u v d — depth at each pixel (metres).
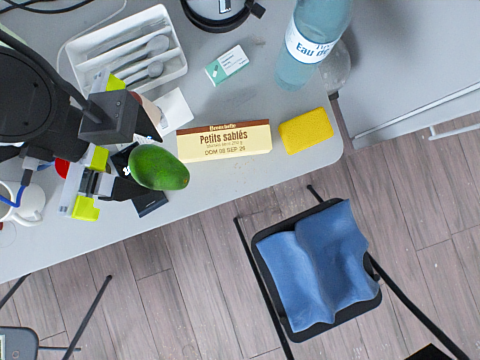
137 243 1.307
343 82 0.977
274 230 0.866
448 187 1.339
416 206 1.333
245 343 1.300
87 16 0.610
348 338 1.308
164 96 0.606
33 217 0.594
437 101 0.765
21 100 0.171
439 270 1.325
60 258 0.592
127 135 0.232
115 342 1.291
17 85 0.169
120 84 0.314
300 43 0.422
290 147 0.573
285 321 0.836
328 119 0.578
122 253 1.305
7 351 0.841
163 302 1.300
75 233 0.594
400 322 1.314
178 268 1.306
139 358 1.290
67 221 0.595
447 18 0.656
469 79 0.648
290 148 0.574
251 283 1.309
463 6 0.614
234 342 1.299
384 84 0.940
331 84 0.963
